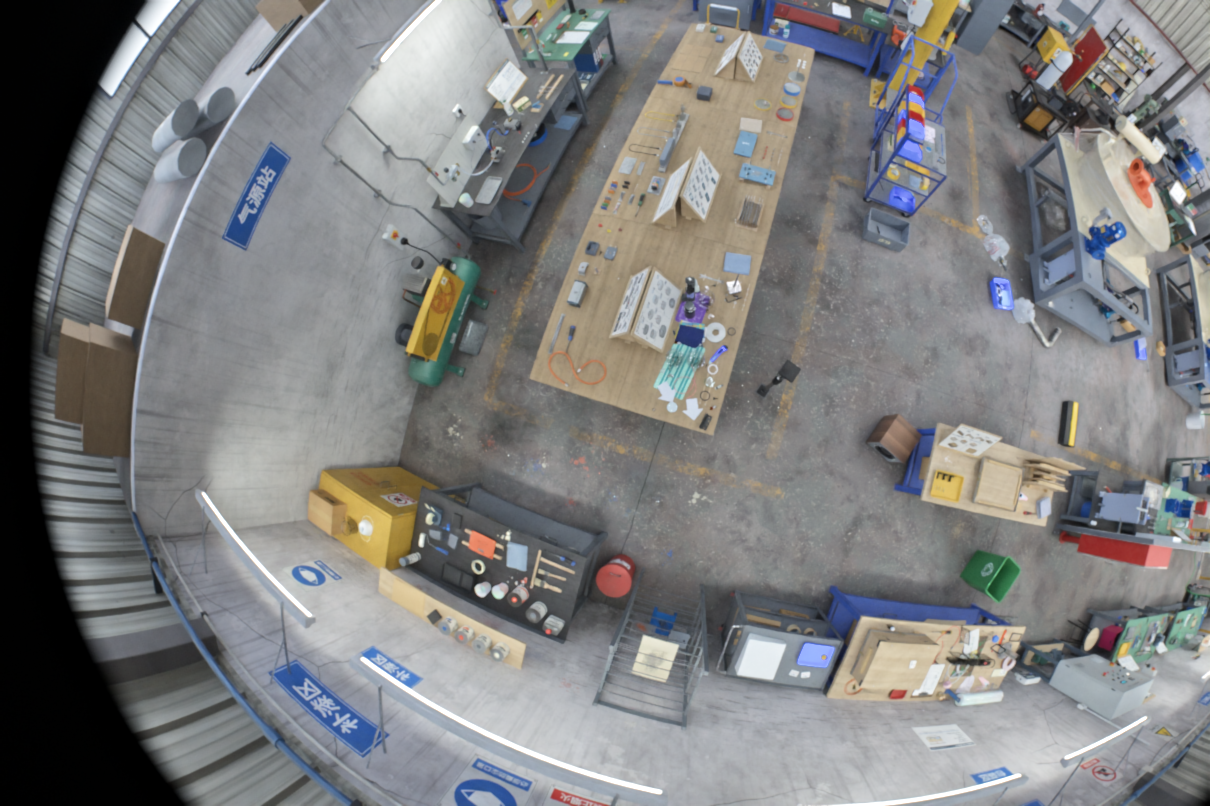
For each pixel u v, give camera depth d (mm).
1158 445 3332
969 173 3856
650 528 3311
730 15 3941
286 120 1208
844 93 4003
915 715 2081
